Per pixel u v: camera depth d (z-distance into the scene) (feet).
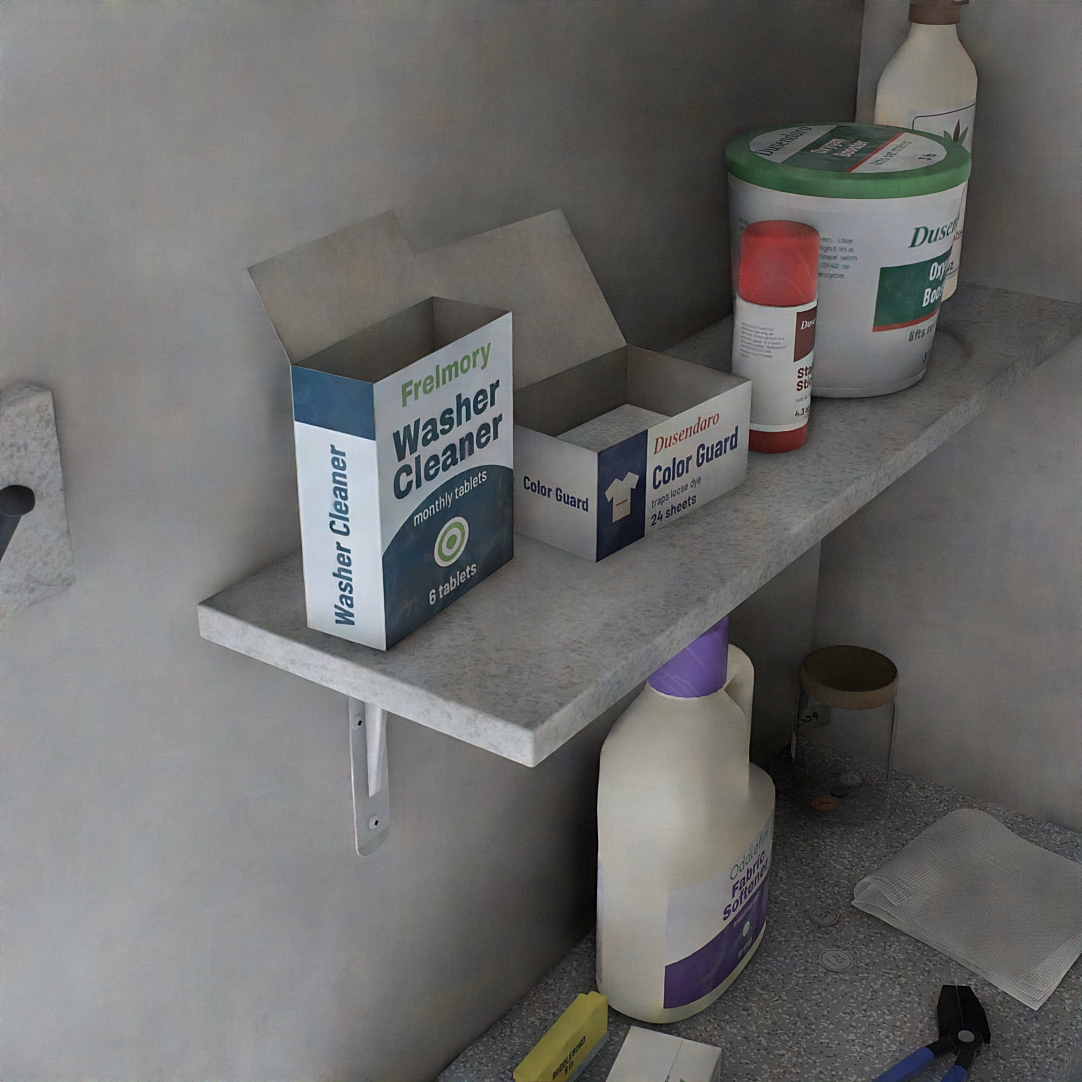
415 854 3.514
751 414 3.241
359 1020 3.501
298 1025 3.326
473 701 2.480
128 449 2.569
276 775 3.068
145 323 2.532
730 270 3.981
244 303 2.692
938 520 4.596
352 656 2.594
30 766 2.571
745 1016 3.948
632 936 3.829
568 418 3.158
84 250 2.403
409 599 2.629
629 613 2.712
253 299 2.706
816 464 3.224
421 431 2.549
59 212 2.351
